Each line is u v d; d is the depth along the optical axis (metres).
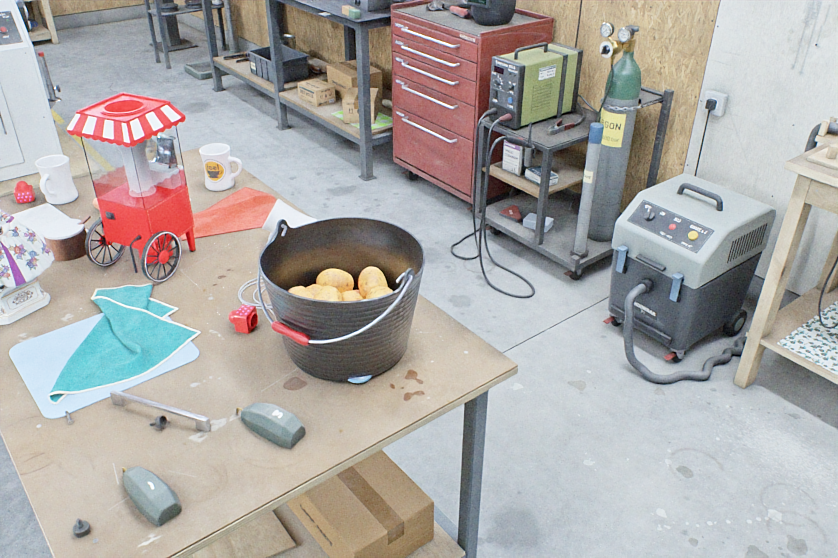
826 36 2.570
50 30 6.396
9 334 1.619
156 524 1.188
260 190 2.229
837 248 2.712
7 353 1.563
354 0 3.849
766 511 2.216
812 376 2.743
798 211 2.291
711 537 2.136
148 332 1.615
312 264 1.623
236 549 1.831
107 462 1.306
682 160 3.199
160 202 1.748
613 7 3.218
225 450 1.331
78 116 1.645
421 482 2.303
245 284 1.788
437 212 3.834
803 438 2.473
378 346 1.439
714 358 2.775
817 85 2.649
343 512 1.768
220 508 1.221
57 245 1.851
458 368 1.528
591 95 3.475
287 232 1.559
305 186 4.088
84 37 6.662
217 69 5.362
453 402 1.449
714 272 2.573
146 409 1.420
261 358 1.552
